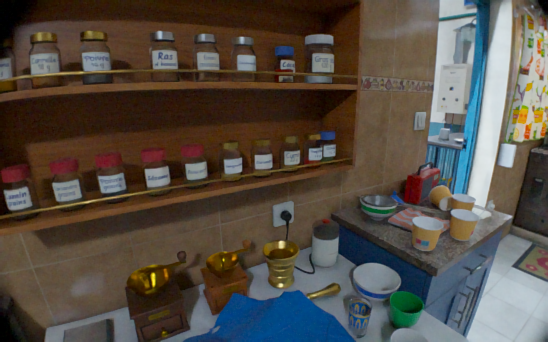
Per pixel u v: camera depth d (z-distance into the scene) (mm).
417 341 558
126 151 638
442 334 628
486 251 968
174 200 577
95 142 597
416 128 1212
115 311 711
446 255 762
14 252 555
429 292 764
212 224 816
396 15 990
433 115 3623
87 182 608
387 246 847
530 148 2317
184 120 691
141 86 489
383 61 1013
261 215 901
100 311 700
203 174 624
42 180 555
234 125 764
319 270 907
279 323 660
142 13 576
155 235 734
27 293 586
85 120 575
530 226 2385
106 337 596
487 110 1833
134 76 605
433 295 788
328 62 726
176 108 673
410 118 1185
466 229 815
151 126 653
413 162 1281
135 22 574
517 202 2470
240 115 766
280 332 655
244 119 775
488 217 994
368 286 804
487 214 1017
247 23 708
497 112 1776
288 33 776
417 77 1143
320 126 924
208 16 653
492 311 1594
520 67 1688
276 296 788
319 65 723
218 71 558
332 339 632
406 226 923
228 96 734
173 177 713
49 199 563
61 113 545
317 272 896
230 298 700
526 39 1611
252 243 911
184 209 759
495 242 1006
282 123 844
